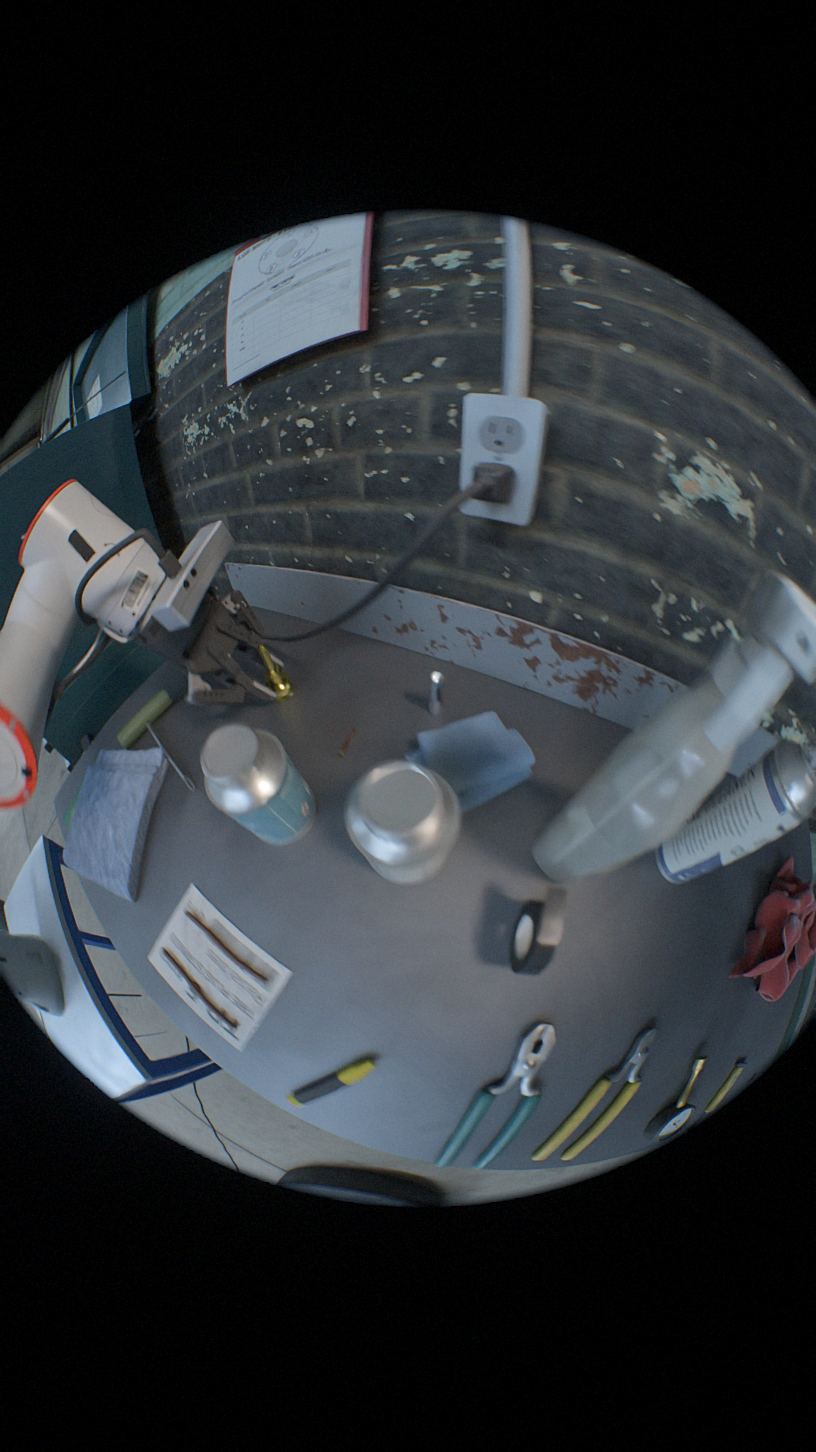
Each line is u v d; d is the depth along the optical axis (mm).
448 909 206
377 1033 134
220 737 185
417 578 344
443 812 176
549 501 215
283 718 327
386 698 347
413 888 217
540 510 226
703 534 156
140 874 188
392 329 121
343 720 326
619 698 300
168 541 502
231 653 267
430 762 268
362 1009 148
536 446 152
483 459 176
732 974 97
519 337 94
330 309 91
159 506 421
